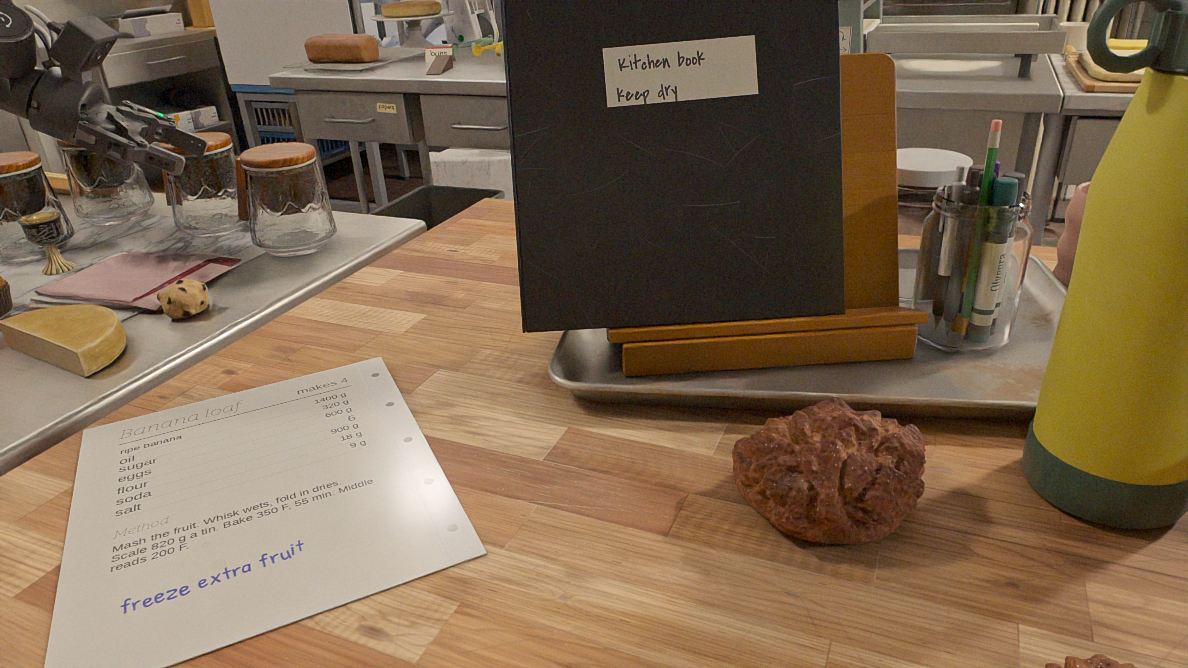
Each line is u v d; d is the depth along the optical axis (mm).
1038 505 494
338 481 547
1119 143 412
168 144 1015
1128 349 425
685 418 600
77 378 725
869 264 697
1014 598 428
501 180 3511
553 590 449
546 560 471
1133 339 422
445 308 799
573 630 423
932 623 416
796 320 643
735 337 642
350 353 721
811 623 419
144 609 449
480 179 3523
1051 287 732
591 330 726
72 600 458
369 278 880
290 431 606
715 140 639
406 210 2926
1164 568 442
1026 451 508
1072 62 1840
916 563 455
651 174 641
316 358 715
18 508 540
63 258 973
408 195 2934
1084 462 462
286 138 4168
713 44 630
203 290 834
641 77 632
